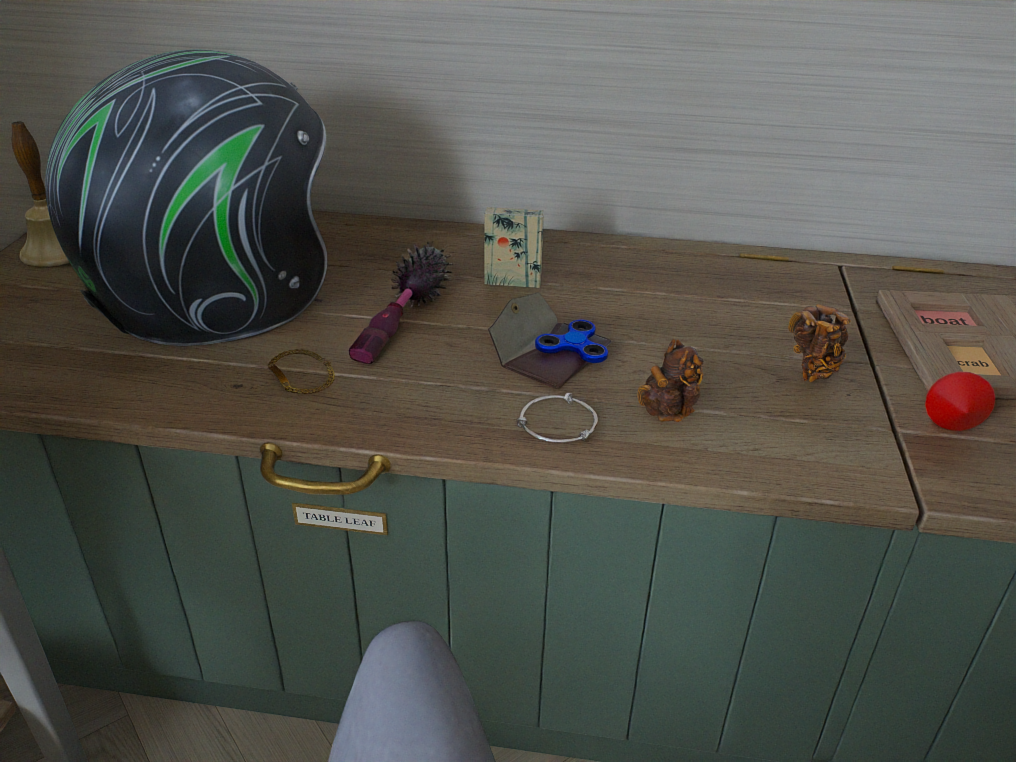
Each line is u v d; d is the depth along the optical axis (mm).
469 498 820
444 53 1088
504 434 810
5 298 996
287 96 882
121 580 963
